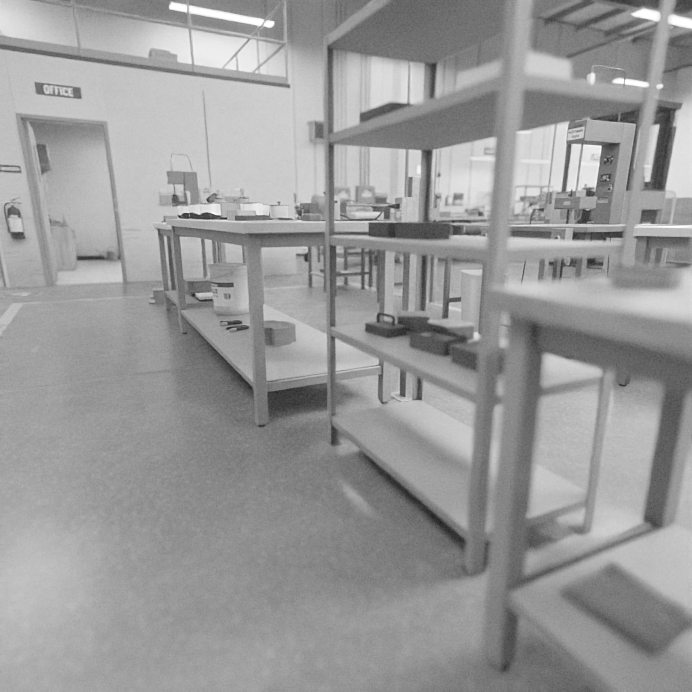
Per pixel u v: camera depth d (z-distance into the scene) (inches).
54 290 254.35
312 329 130.93
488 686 40.54
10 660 43.31
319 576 52.43
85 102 259.77
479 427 48.21
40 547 57.52
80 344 147.65
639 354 27.82
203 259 235.74
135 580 52.13
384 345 66.70
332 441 83.28
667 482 46.76
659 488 47.50
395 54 70.85
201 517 62.72
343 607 48.35
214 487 69.58
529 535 59.23
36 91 250.18
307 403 100.73
